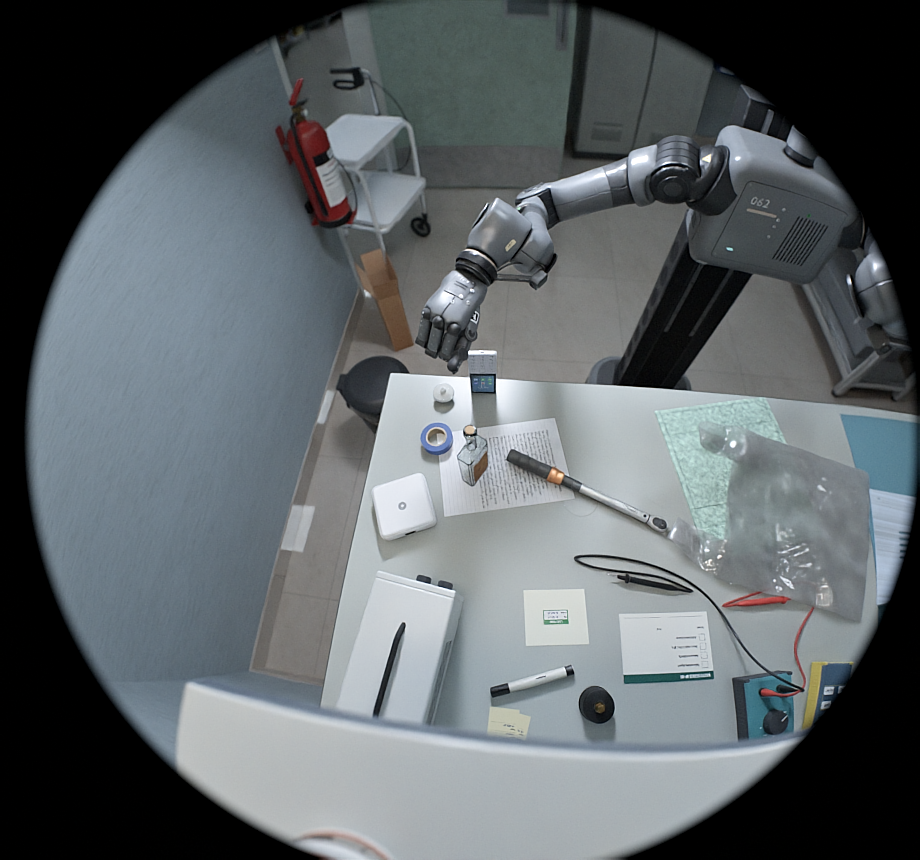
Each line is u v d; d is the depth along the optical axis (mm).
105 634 723
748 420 737
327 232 1668
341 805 157
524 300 2100
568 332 1989
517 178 2490
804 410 745
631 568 637
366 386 1430
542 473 691
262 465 1350
